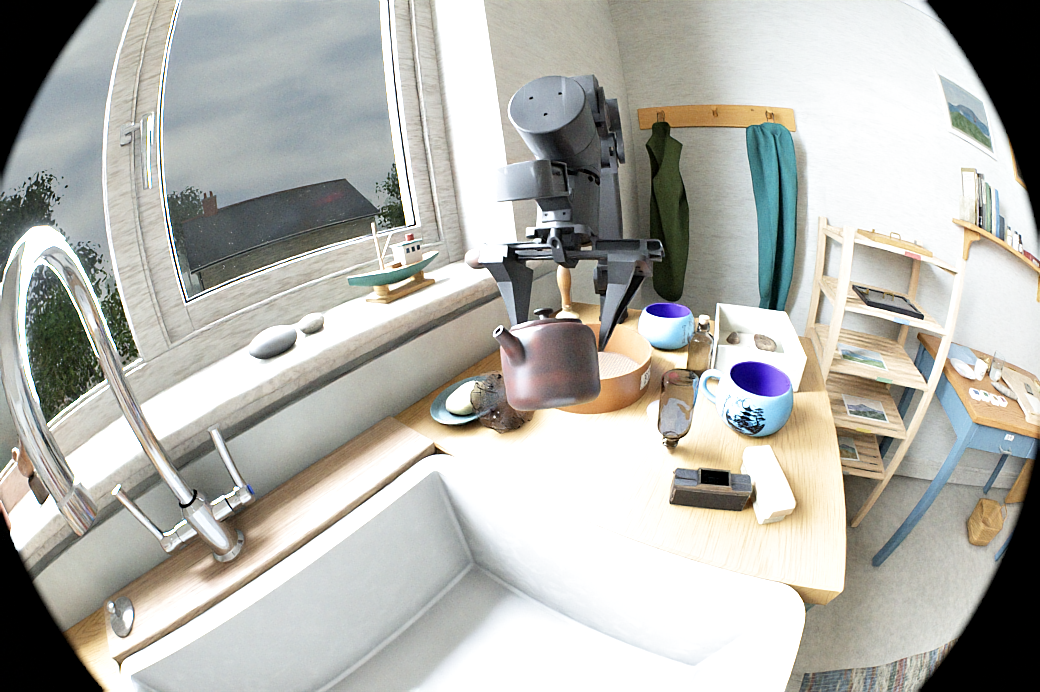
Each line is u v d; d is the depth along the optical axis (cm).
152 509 18.8
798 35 50.8
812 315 95.0
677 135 106.3
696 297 131.0
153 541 17.8
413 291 55.8
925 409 44.8
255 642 17.6
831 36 40.3
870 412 69.1
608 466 34.5
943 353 37.1
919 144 34.9
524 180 20.0
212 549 20.8
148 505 18.4
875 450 73.6
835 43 41.1
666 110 102.5
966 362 33.5
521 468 36.3
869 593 41.7
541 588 35.6
